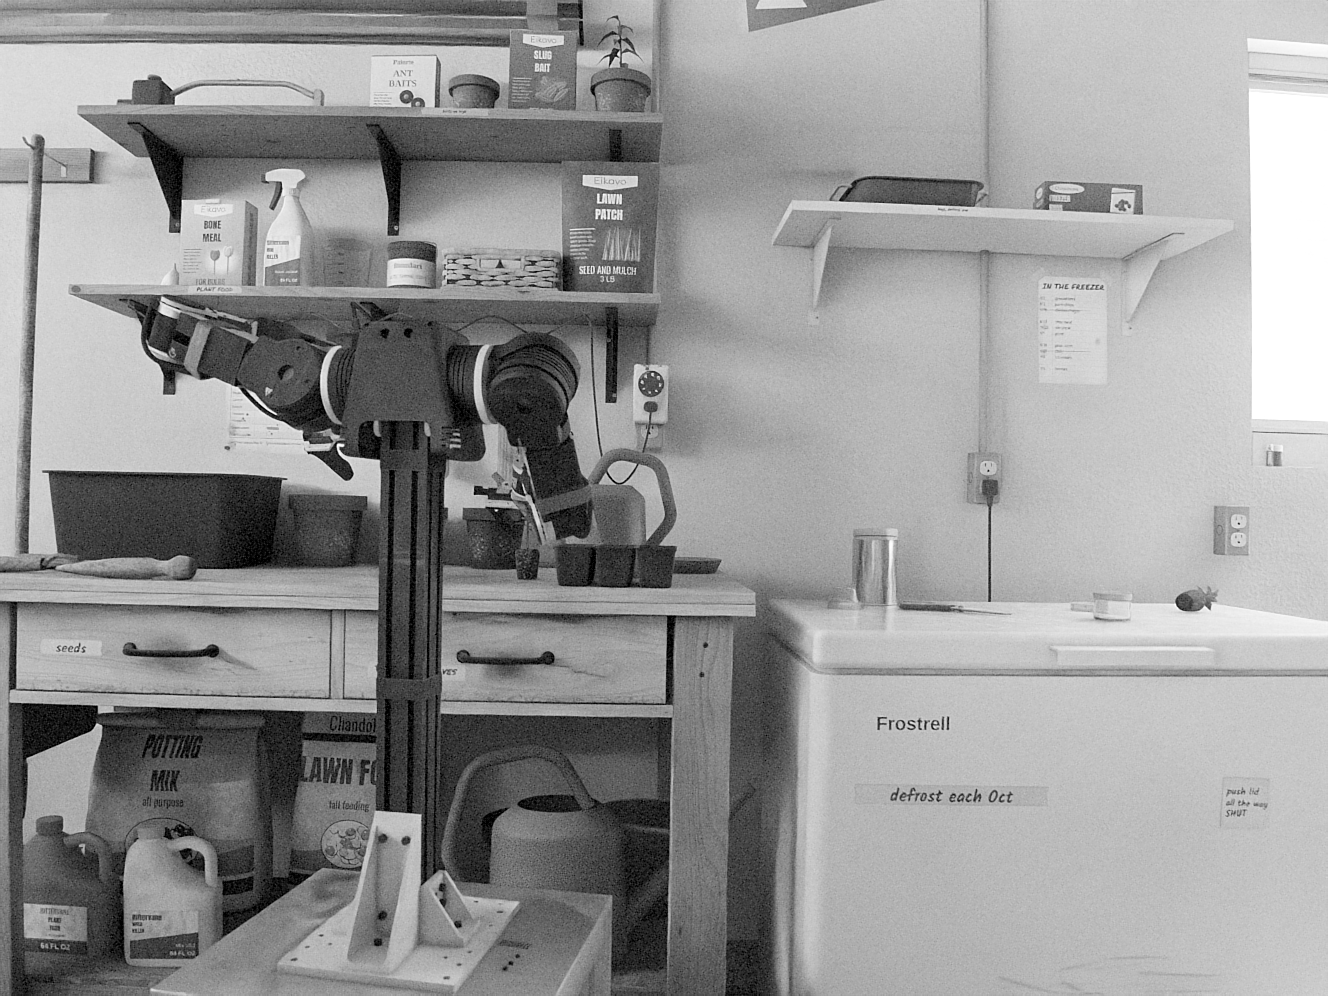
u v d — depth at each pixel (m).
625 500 1.742
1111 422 2.106
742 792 1.693
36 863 1.582
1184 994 1.465
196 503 1.741
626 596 1.487
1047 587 2.098
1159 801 1.466
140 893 1.572
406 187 2.063
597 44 2.077
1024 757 1.460
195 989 1.084
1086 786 1.462
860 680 1.453
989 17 2.104
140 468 2.041
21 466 1.902
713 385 2.080
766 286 2.085
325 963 1.142
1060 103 2.108
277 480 1.947
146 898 1.574
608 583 1.540
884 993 1.451
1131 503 2.106
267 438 2.048
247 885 1.798
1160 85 2.115
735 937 2.072
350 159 2.060
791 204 1.841
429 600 1.229
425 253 1.920
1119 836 1.463
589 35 2.077
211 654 1.486
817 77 2.091
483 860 2.057
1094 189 1.935
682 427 2.077
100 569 1.483
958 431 2.095
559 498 1.294
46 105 2.040
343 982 1.117
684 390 2.078
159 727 1.843
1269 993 1.469
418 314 1.977
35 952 1.577
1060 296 2.102
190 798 1.776
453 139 1.940
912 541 2.090
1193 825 1.467
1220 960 1.467
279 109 1.818
